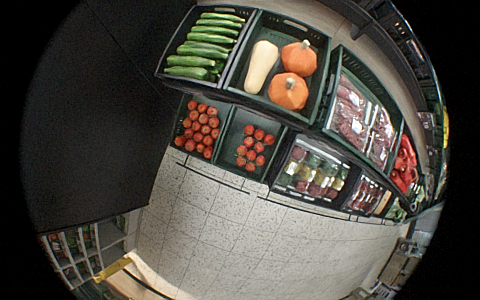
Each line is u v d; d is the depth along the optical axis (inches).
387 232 28.32
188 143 27.08
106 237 17.87
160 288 26.57
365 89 12.84
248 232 33.91
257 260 31.88
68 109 4.97
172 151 37.84
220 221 34.48
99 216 13.17
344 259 29.29
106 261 13.60
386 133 10.73
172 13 12.21
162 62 13.72
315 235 33.16
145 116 23.00
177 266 30.52
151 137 27.94
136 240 31.55
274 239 33.38
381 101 11.83
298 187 23.81
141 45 12.25
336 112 14.16
